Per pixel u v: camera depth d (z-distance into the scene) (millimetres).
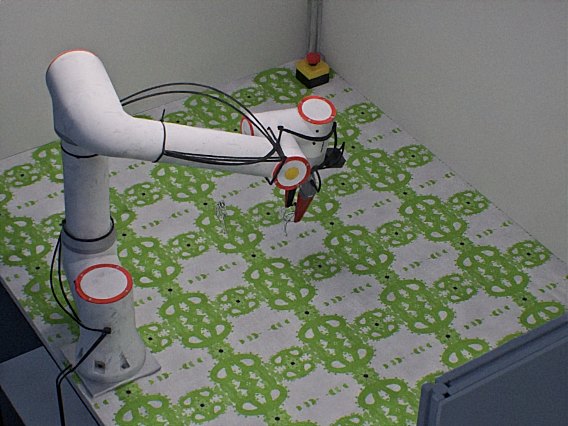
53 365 3594
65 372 2672
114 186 3137
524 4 2775
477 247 2996
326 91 3485
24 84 3121
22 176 3158
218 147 2393
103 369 2610
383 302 2842
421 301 2847
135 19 3202
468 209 3105
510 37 2854
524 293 2877
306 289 2868
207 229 3020
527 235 3035
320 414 2581
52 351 2706
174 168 3200
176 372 2660
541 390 1466
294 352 2714
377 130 3350
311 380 2653
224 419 2564
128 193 3117
